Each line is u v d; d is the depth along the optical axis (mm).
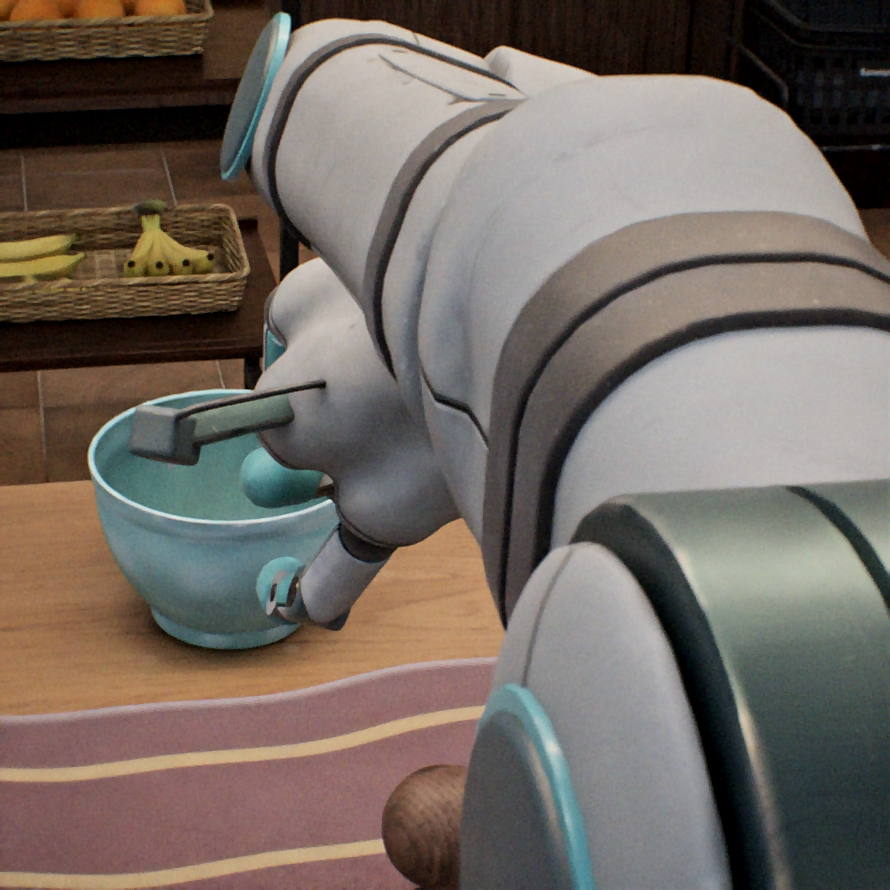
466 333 315
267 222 4267
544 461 273
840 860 173
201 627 1165
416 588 1251
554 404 274
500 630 1213
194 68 2763
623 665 193
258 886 994
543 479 274
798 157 315
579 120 315
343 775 1077
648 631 193
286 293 753
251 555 1115
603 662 196
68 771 1068
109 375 3592
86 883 990
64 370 3603
